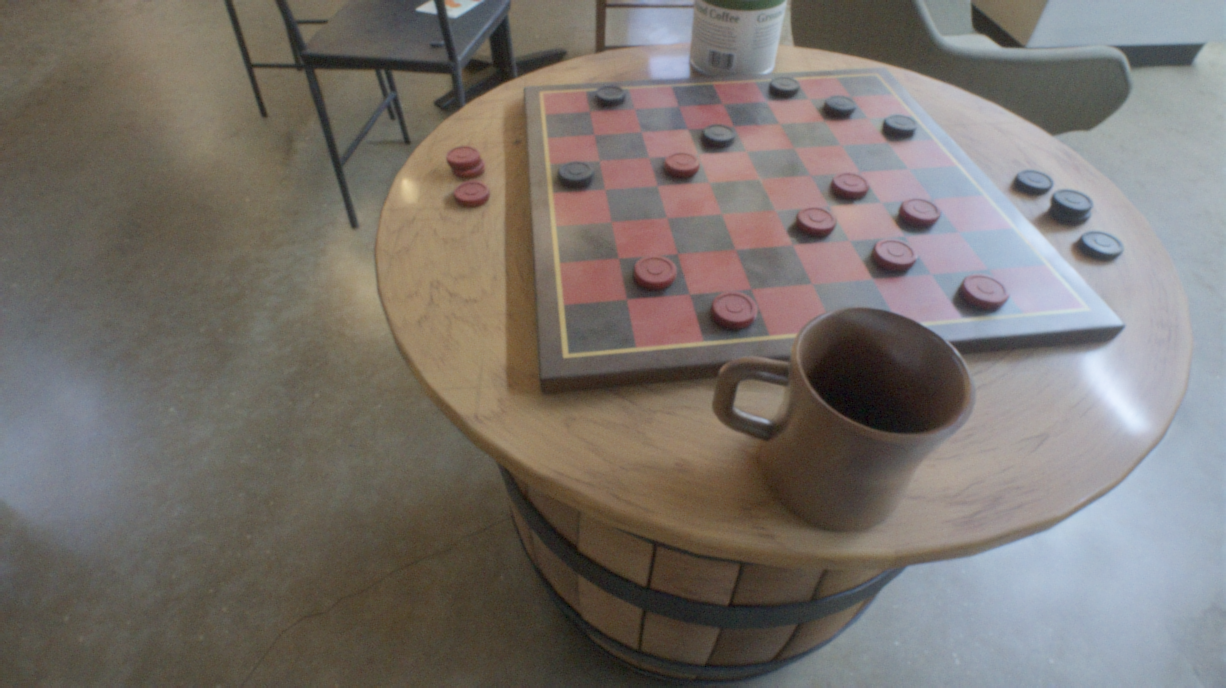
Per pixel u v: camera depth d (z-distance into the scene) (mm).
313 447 1206
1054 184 552
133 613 996
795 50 739
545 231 479
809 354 320
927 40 980
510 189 545
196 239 1634
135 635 974
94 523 1099
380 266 476
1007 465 360
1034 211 525
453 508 1120
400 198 535
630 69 704
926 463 361
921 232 480
